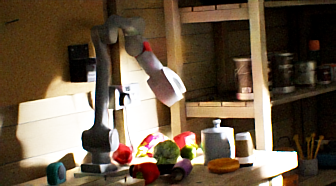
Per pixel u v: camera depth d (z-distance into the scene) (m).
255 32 2.993
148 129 3.247
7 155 2.628
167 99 2.881
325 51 4.206
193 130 3.500
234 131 3.775
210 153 2.658
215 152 2.650
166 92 2.871
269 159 2.733
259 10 2.979
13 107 2.649
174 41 3.216
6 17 2.533
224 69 3.616
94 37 2.665
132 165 2.547
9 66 2.545
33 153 2.724
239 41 3.810
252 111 3.094
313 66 3.494
